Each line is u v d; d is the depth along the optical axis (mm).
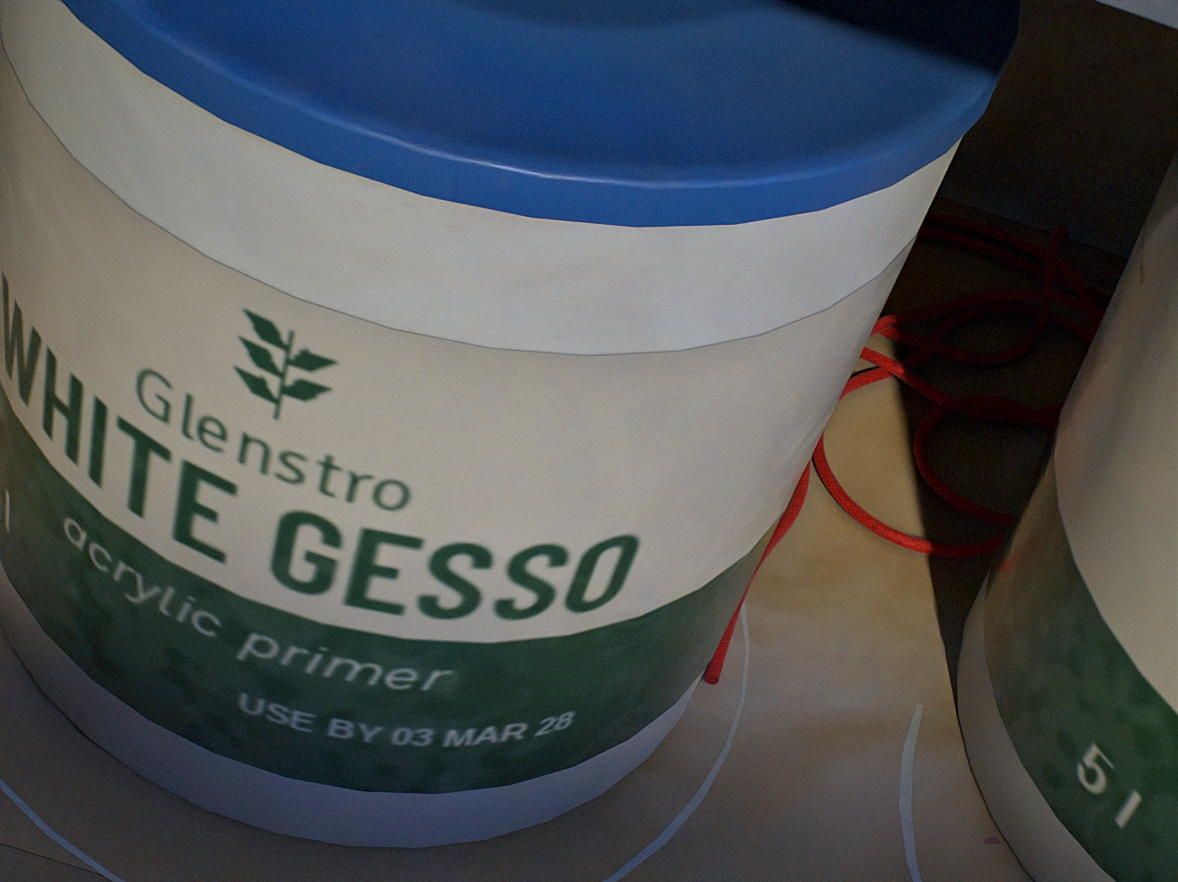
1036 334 695
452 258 385
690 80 400
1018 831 550
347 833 507
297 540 439
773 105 401
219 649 468
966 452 656
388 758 486
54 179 419
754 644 585
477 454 419
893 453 648
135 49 379
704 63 405
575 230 382
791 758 561
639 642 485
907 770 566
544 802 520
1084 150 751
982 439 662
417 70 384
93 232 415
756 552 506
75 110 403
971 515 635
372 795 496
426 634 456
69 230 421
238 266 398
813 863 539
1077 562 517
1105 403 508
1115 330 512
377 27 390
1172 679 489
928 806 559
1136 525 492
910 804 558
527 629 461
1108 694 509
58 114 409
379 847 514
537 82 389
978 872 548
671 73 400
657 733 540
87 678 500
